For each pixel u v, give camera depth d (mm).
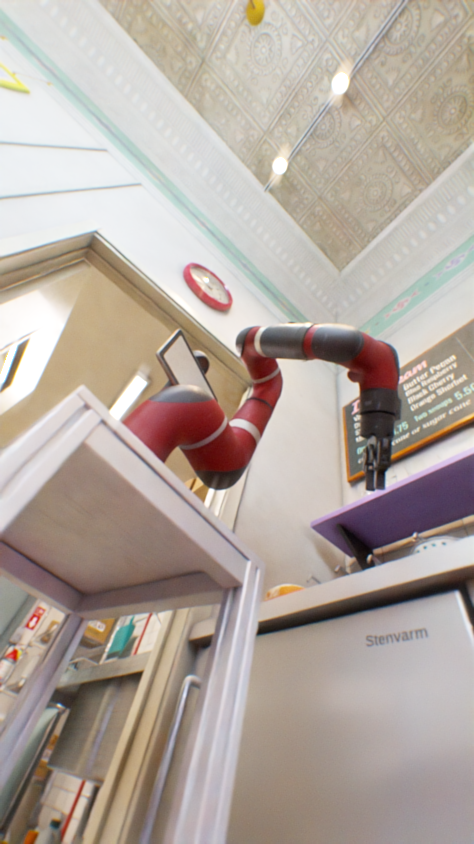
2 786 502
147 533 497
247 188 2724
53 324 1637
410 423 1557
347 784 389
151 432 648
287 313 2656
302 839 390
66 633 645
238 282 2308
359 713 427
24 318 1325
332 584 558
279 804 432
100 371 2953
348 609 543
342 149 2480
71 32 2336
